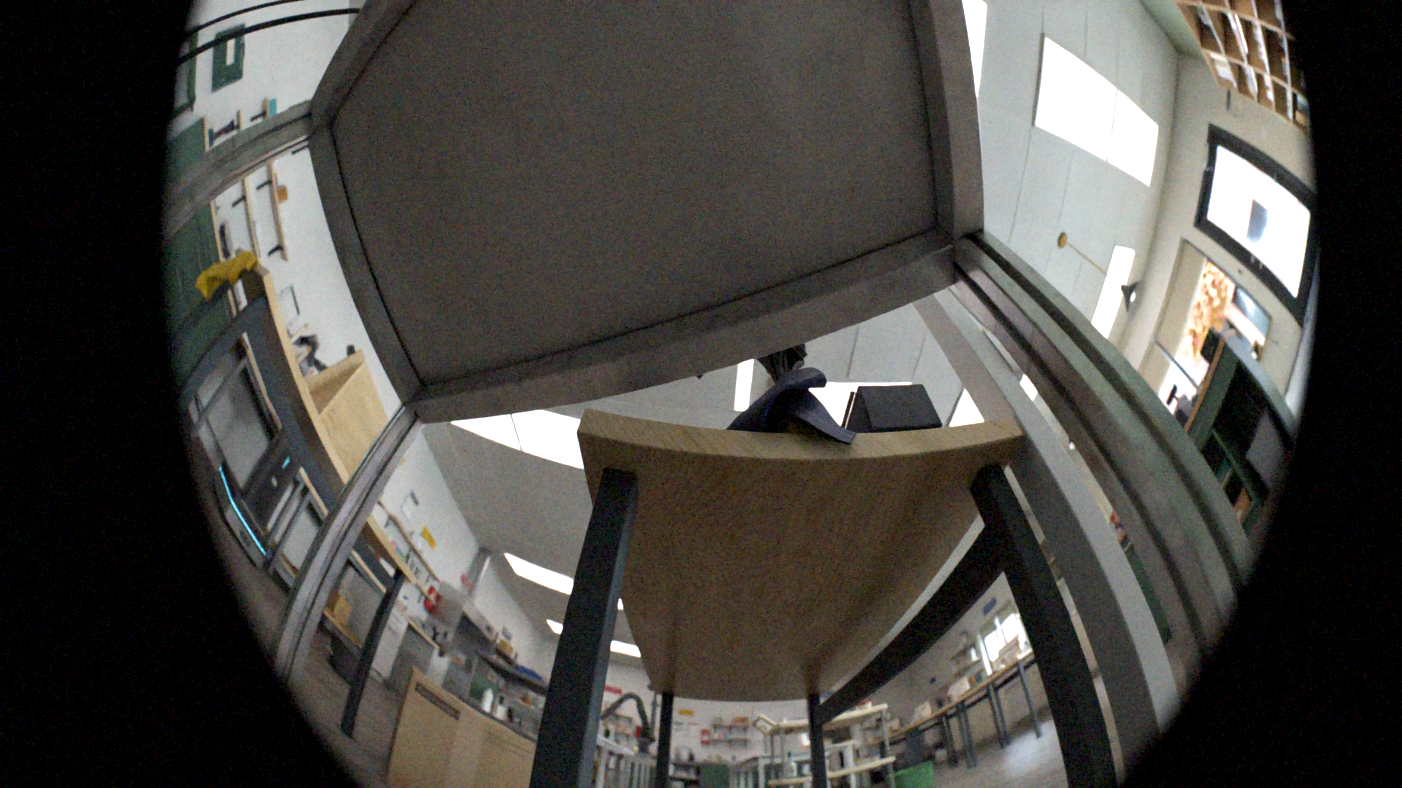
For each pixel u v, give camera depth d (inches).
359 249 12.91
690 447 14.36
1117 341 109.73
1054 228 91.52
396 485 98.75
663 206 12.75
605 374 13.22
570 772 4.21
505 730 20.70
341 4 59.92
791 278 13.61
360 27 8.43
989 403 18.62
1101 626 5.34
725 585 18.09
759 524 15.79
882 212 12.81
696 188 12.56
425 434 124.66
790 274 13.56
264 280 12.67
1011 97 79.86
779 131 11.96
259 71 27.49
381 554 28.47
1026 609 8.78
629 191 12.58
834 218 12.89
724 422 112.05
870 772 130.08
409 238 13.09
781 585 18.16
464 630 118.08
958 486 15.62
